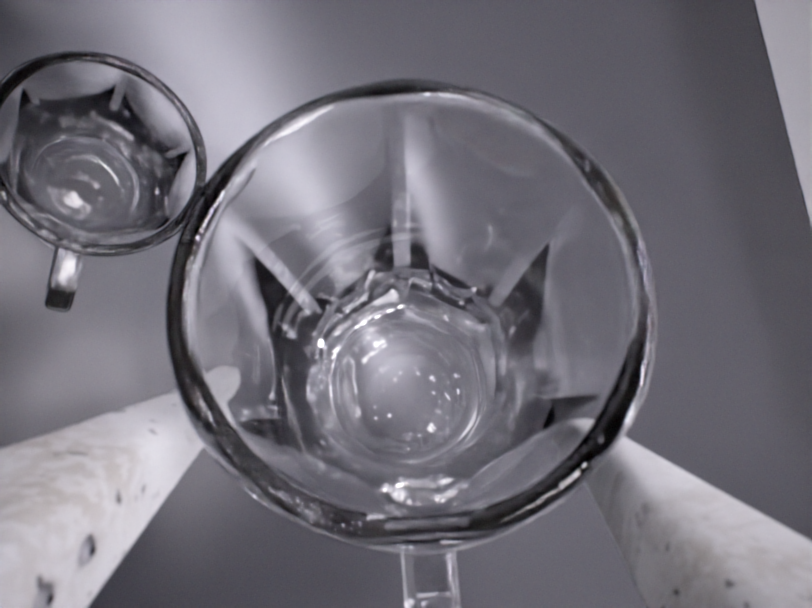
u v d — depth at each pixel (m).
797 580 0.052
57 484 0.056
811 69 0.579
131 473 0.064
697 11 0.531
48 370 0.273
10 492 0.053
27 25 0.261
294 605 0.348
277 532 0.339
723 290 0.581
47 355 0.272
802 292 0.671
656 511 0.066
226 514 0.322
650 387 0.525
